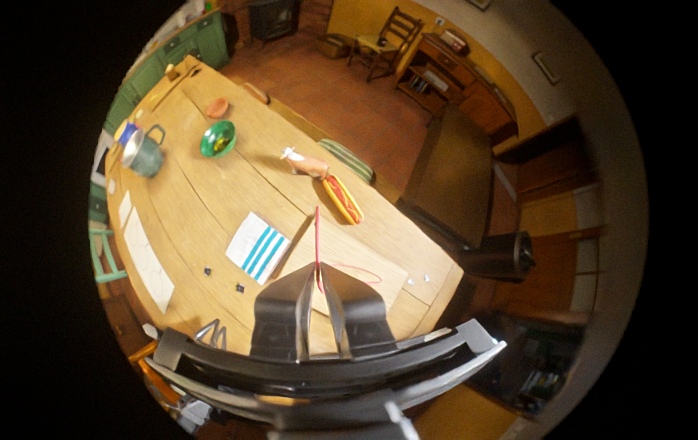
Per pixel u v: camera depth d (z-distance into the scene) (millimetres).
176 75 241
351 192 469
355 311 64
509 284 1452
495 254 1083
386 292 432
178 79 264
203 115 357
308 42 1441
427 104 1606
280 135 431
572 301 639
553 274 958
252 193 385
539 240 1287
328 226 417
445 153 1055
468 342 54
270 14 895
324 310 377
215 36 541
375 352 51
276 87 1216
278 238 386
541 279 1078
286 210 408
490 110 1132
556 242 1056
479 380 1373
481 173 1162
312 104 1299
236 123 389
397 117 1555
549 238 1158
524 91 902
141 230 206
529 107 988
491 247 1146
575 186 1039
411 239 501
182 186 304
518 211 2066
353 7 979
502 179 2023
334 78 1428
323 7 1018
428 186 951
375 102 1511
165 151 275
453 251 1477
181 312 237
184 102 307
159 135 257
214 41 590
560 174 1324
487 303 1549
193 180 322
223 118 374
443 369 62
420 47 1003
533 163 1991
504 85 1021
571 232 885
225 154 343
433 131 1454
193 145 328
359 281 90
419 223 1216
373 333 59
